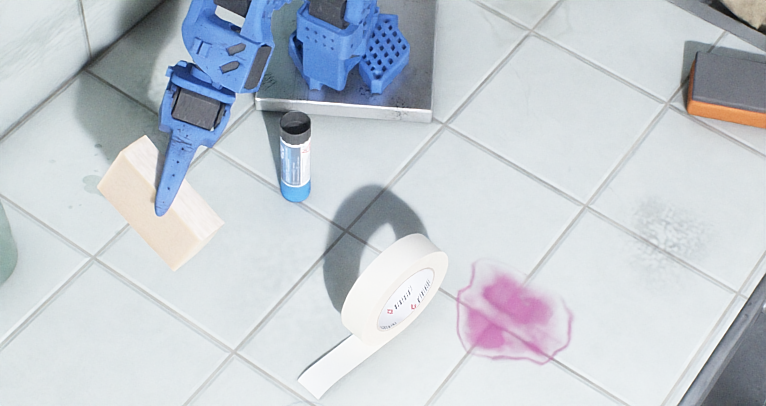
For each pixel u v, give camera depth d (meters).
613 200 1.198
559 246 1.165
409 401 1.069
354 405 1.064
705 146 1.240
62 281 1.116
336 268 1.139
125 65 1.257
